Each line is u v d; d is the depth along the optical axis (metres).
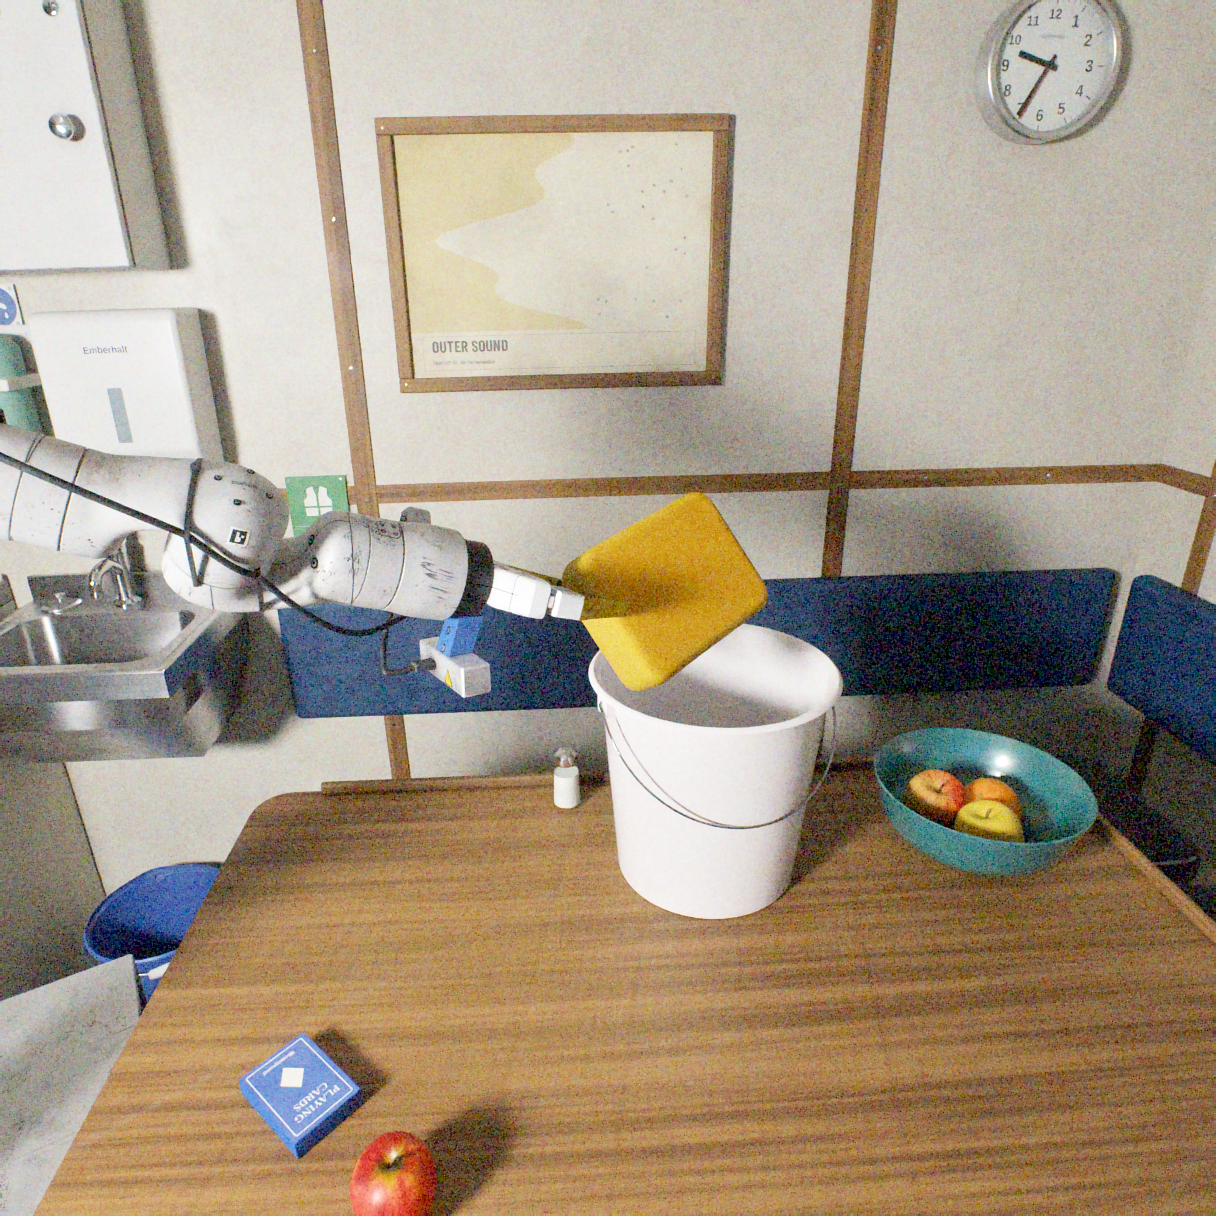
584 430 1.485
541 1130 0.679
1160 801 1.602
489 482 1.509
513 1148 0.665
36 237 1.180
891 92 1.303
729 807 0.831
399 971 0.843
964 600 1.601
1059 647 1.653
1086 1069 0.719
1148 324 1.464
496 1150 0.663
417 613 0.627
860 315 1.429
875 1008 0.788
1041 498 1.581
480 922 0.908
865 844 1.021
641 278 1.379
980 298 1.432
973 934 0.874
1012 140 1.325
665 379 1.436
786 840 0.888
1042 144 1.343
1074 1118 0.677
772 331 1.436
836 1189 0.628
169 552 0.539
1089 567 1.643
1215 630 1.386
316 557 0.578
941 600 1.598
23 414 1.339
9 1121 0.749
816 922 0.897
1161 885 0.925
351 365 1.416
